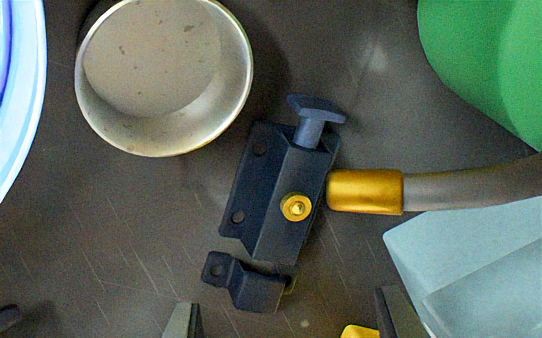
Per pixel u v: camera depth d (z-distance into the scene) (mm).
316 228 340
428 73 327
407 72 326
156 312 342
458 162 340
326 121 328
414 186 204
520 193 203
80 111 314
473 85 292
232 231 334
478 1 281
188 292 341
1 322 313
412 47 323
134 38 304
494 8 273
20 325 336
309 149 313
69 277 333
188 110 311
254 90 320
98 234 329
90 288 335
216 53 310
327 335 356
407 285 346
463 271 310
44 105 311
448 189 202
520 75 267
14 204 321
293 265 326
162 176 325
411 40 322
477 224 326
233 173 329
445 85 330
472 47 283
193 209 331
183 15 304
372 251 347
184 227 333
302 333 354
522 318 277
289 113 325
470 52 285
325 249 344
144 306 341
